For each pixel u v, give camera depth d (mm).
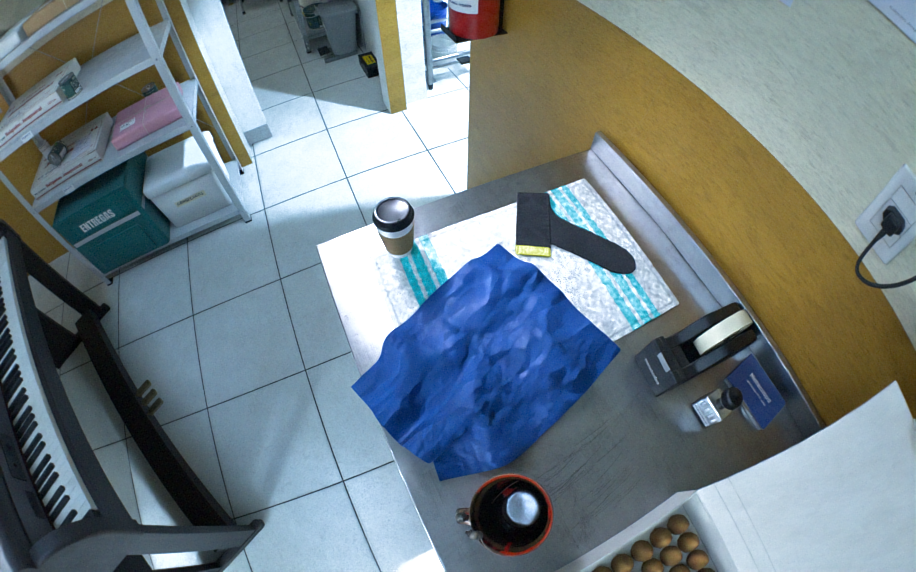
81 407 1363
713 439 528
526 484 492
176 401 1414
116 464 1250
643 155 749
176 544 763
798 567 298
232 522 1135
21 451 572
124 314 1618
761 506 359
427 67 2266
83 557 466
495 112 1286
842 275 417
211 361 1510
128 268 1757
